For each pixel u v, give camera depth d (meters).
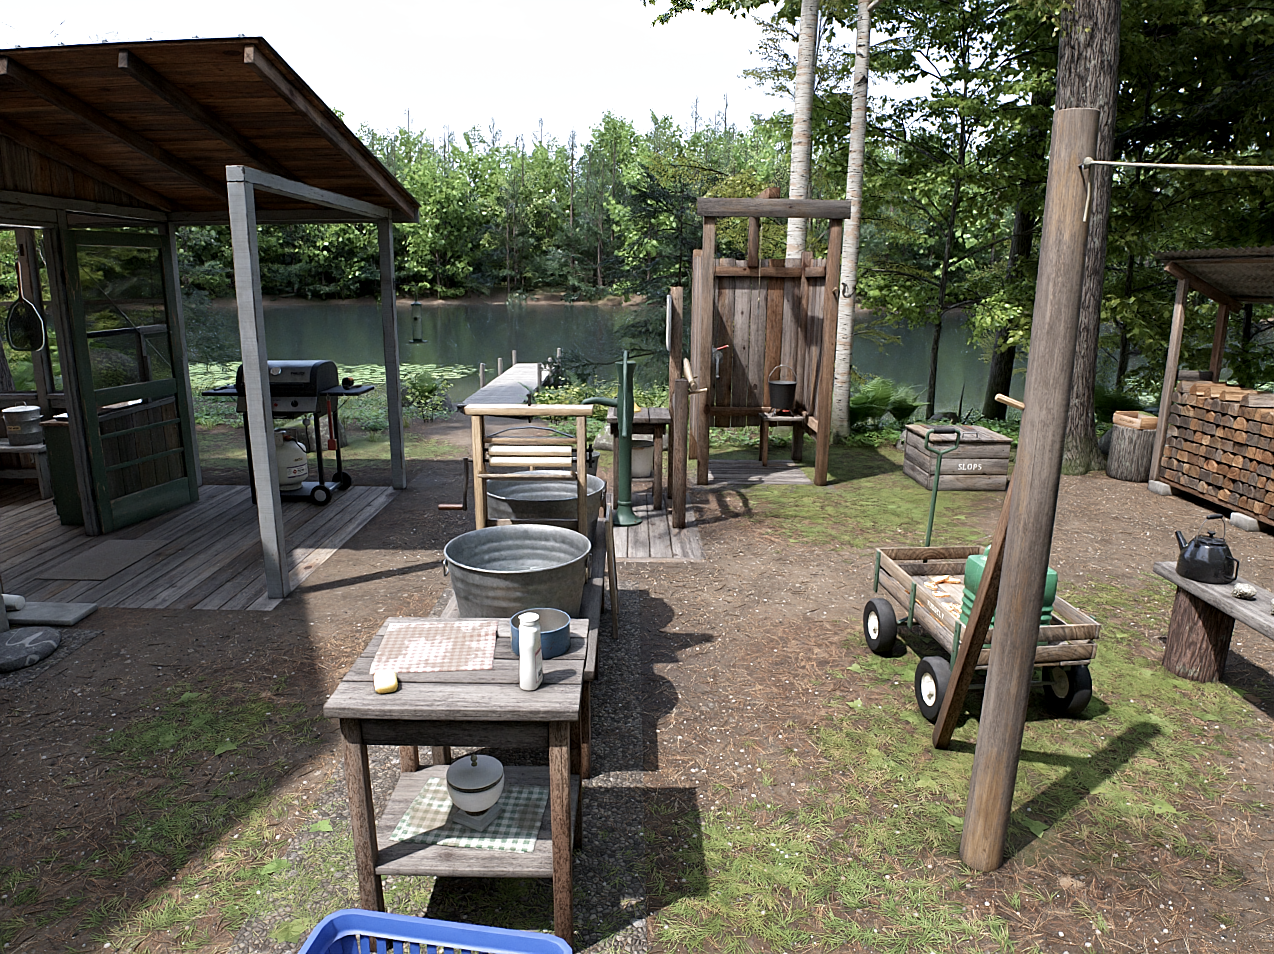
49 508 5.737
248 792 2.542
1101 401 9.934
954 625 2.900
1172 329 6.295
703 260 6.174
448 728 1.789
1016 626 2.049
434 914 2.058
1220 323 6.250
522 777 2.243
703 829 2.413
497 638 2.091
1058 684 3.073
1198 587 3.200
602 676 3.375
